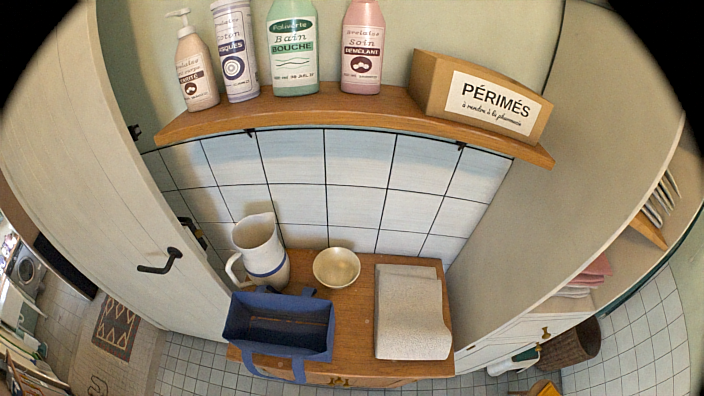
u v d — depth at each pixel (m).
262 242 0.665
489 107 0.223
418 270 0.736
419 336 0.561
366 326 0.654
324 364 0.596
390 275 0.723
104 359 1.185
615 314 0.771
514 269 0.438
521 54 0.211
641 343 0.485
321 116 0.256
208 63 0.227
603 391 0.712
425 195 0.560
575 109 0.188
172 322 1.148
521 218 0.411
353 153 0.478
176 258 0.514
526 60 0.217
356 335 0.640
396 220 0.649
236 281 0.561
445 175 0.498
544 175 0.320
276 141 0.457
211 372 1.273
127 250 0.496
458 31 0.219
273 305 0.558
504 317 0.461
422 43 0.258
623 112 0.086
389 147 0.457
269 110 0.256
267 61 0.303
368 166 0.505
